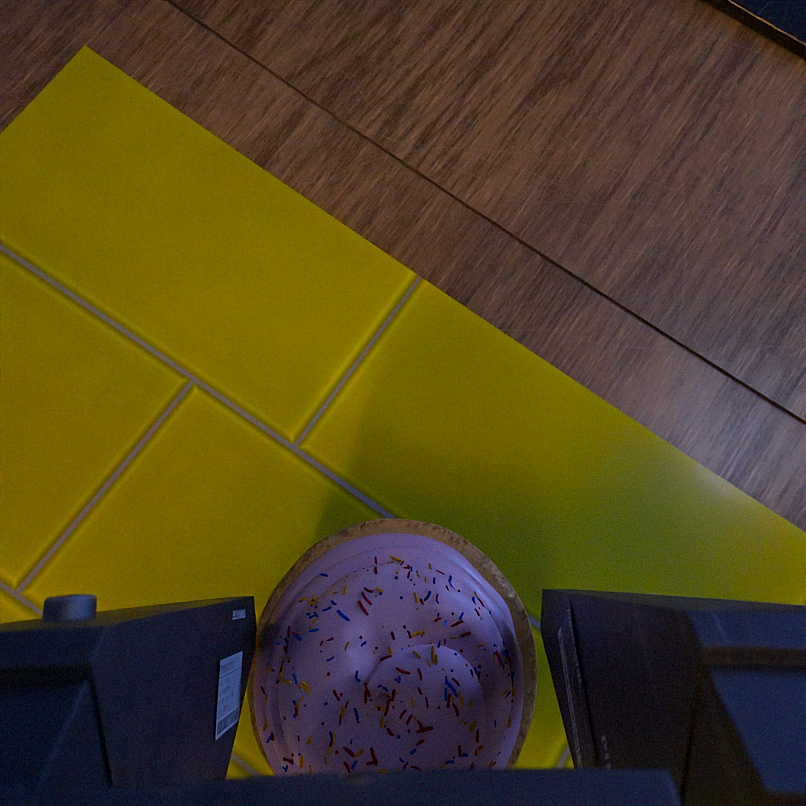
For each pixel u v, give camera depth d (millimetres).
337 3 255
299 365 226
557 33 256
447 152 245
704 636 87
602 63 255
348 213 239
